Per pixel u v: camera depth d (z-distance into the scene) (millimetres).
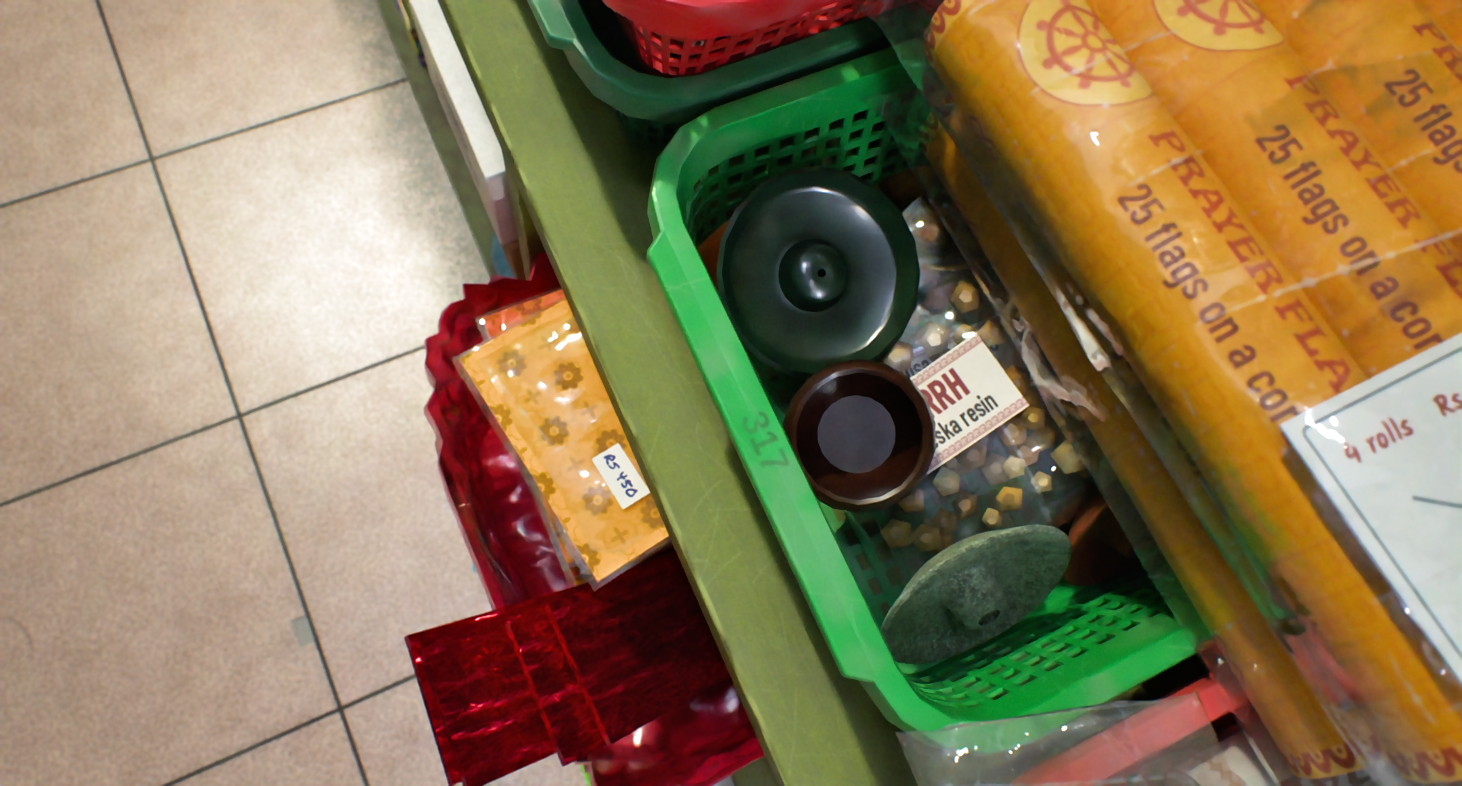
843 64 391
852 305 395
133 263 1132
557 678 514
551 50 471
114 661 1015
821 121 401
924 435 354
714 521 417
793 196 386
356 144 1203
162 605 1035
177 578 1044
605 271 443
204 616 1036
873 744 399
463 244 1183
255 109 1201
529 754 508
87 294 1116
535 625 520
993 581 375
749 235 383
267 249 1154
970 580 374
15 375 1083
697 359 351
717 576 411
